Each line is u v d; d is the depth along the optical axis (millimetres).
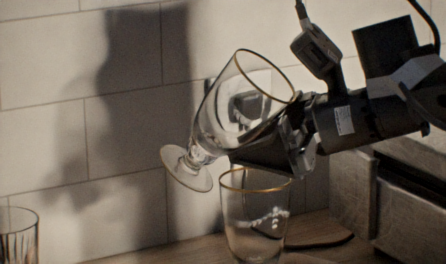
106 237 1365
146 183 1373
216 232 1441
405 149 1256
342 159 1345
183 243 1410
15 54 1250
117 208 1363
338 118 1130
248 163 1165
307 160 1091
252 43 1395
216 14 1361
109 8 1291
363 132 1127
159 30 1329
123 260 1362
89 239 1355
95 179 1338
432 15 1522
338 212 1371
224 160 1419
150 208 1385
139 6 1309
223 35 1373
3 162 1276
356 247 1387
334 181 1368
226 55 1382
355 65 1480
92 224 1352
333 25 1447
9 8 1233
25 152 1286
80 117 1309
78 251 1352
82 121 1311
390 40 1100
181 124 1376
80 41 1284
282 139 1116
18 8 1238
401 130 1122
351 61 1475
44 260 1332
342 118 1128
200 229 1428
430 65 1095
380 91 1112
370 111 1131
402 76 1081
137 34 1317
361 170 1313
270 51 1411
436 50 1133
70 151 1313
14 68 1254
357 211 1334
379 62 1105
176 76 1356
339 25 1452
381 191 1303
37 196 1307
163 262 1355
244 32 1386
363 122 1123
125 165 1353
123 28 1306
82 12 1276
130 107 1337
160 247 1399
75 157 1318
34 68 1265
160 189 1385
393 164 1295
